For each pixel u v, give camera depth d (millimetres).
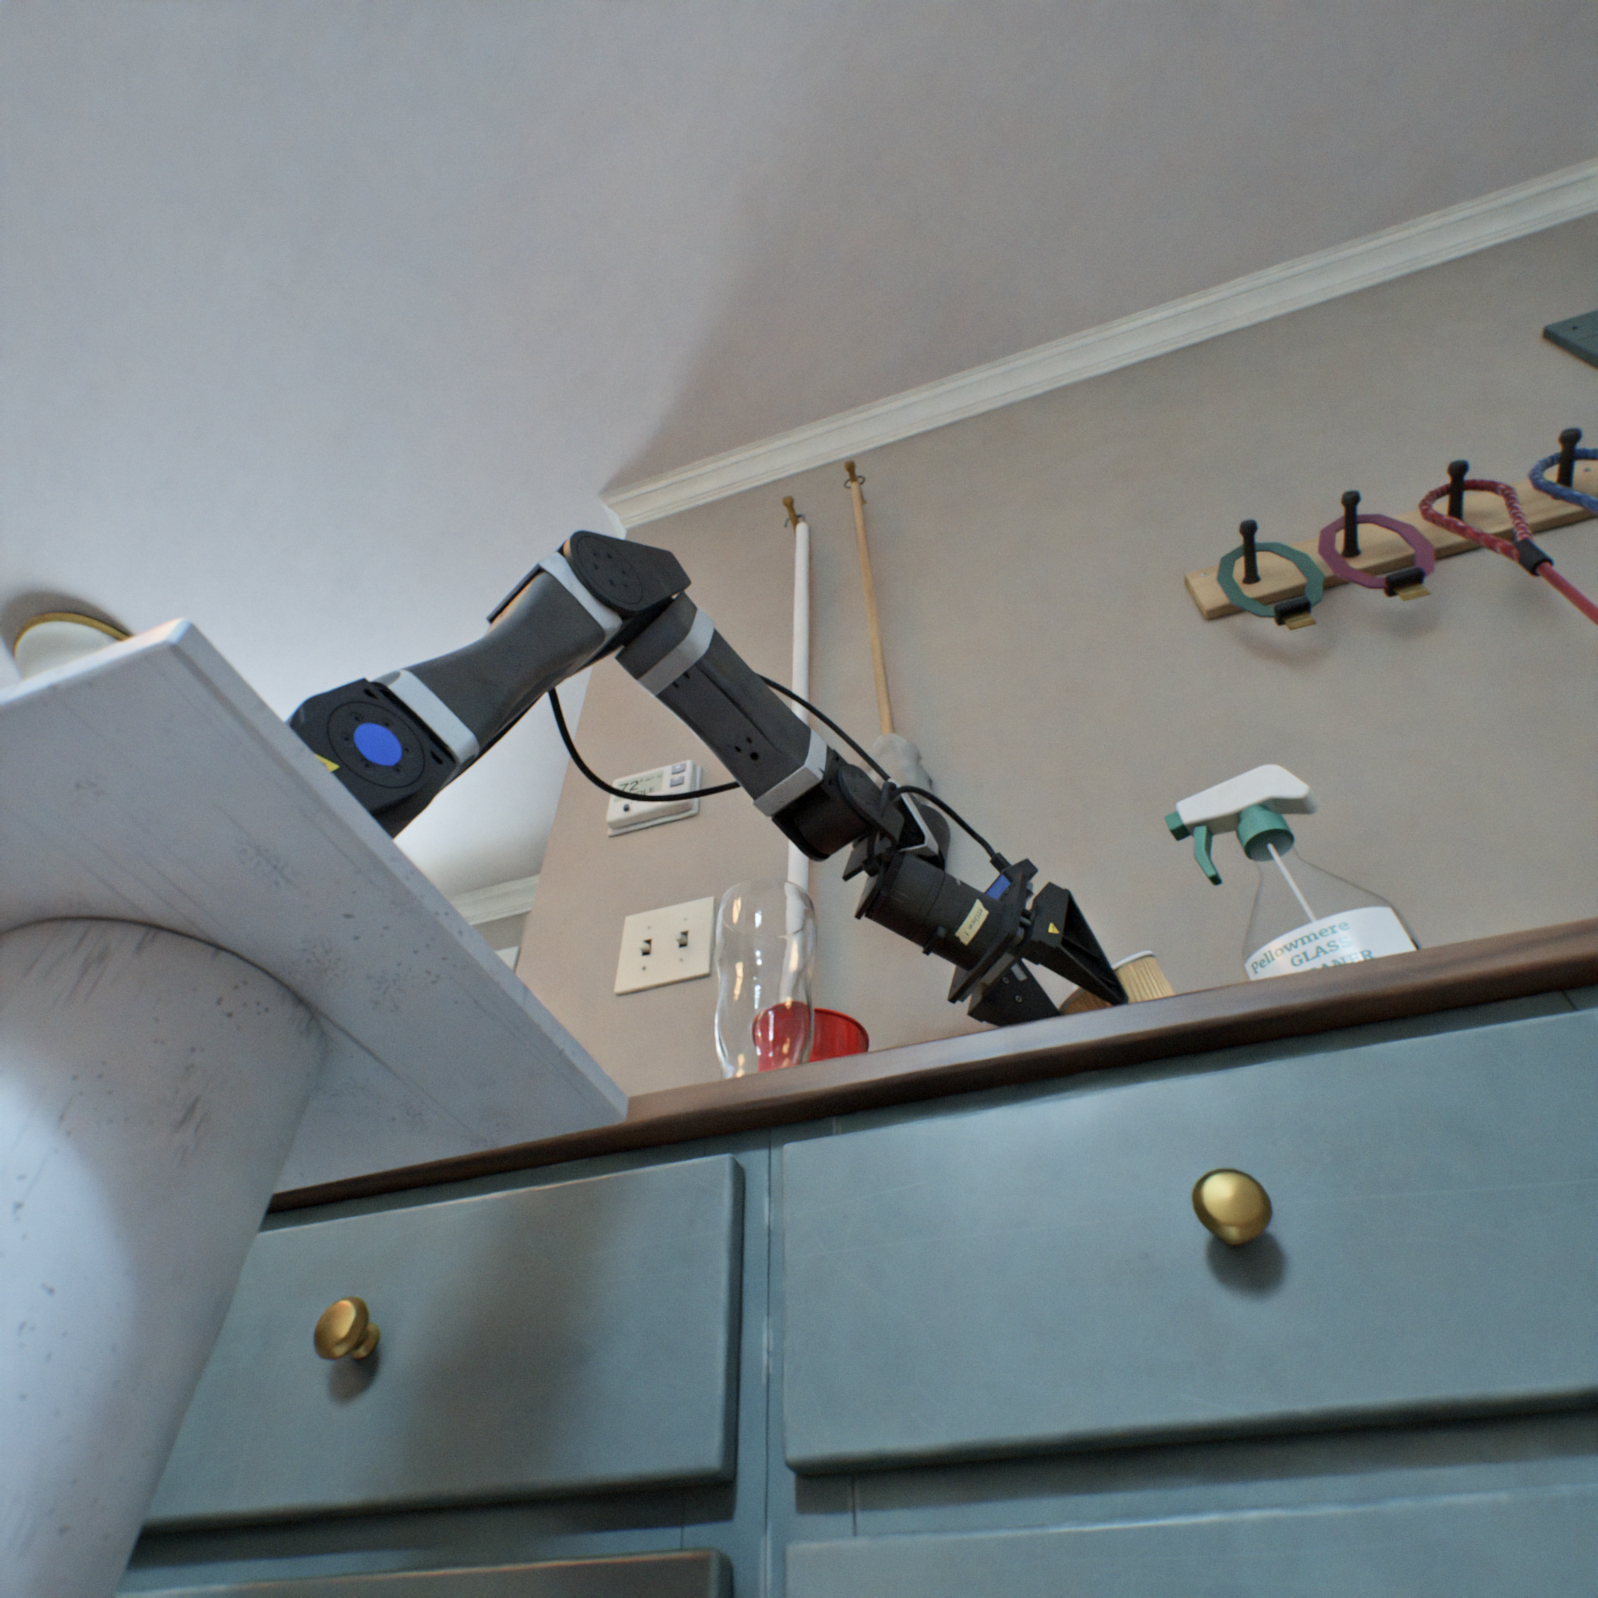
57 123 1604
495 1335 479
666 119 1602
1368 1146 410
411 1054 335
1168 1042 479
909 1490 395
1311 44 1535
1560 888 825
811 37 1529
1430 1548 320
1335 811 953
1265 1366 368
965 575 1466
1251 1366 370
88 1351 224
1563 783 893
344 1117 364
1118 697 1168
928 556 1540
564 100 1584
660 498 2011
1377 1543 325
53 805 255
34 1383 214
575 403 1918
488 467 2007
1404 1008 459
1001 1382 393
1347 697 1051
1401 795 941
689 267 1752
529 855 2792
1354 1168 406
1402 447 1334
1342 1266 383
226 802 254
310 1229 562
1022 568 1429
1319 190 1670
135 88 1572
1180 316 1780
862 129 1611
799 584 1517
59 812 257
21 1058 251
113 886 277
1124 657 1216
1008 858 1047
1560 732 933
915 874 754
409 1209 549
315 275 1761
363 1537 452
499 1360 469
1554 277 1516
